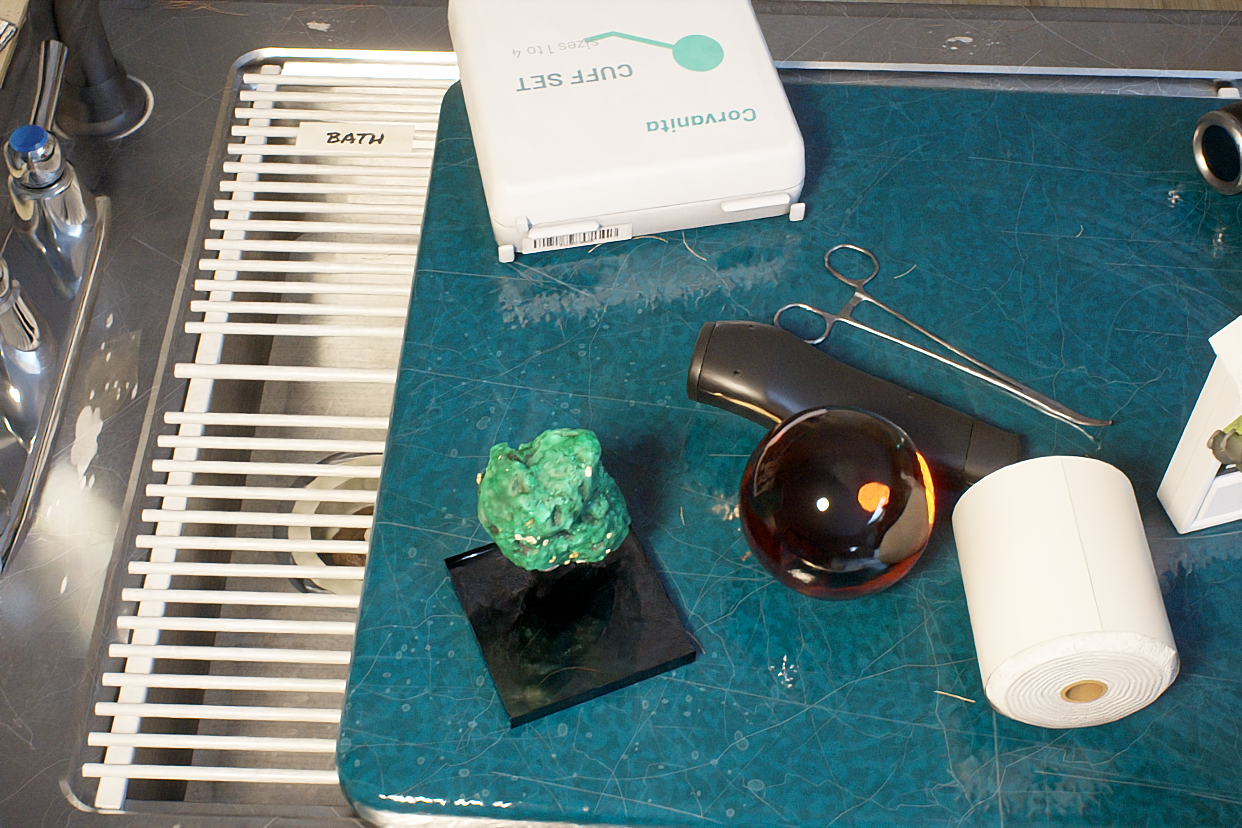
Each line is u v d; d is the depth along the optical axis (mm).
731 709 786
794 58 1099
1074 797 760
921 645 807
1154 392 898
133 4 1130
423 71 1111
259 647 1010
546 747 774
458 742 776
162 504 909
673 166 925
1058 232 967
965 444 844
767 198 946
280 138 1139
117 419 923
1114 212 977
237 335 1067
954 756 772
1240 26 1119
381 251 1002
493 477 745
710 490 860
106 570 865
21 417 906
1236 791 762
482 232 966
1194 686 794
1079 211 977
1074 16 1122
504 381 902
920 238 964
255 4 1130
